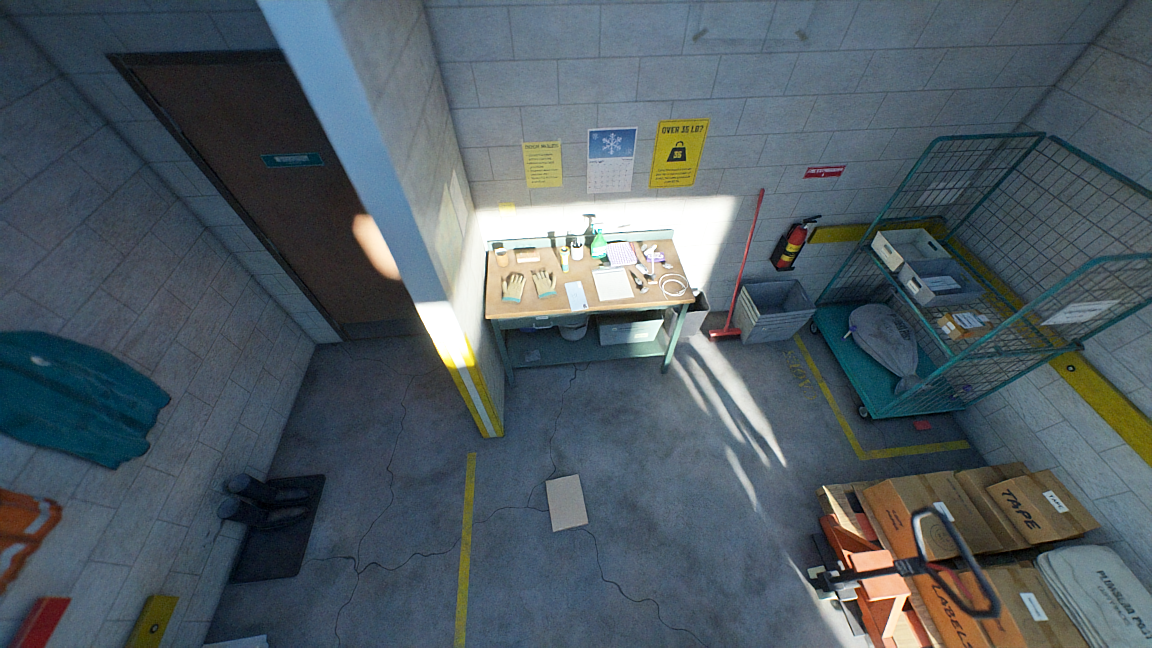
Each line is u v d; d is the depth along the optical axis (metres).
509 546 2.399
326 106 1.021
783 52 1.933
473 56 1.804
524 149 2.175
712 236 2.840
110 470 1.742
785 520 2.503
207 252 2.328
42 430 1.438
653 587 2.277
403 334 3.338
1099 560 1.945
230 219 2.316
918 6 1.841
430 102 1.629
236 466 2.407
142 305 1.936
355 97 1.012
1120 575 1.910
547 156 2.222
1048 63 2.118
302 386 3.060
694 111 2.114
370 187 1.212
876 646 2.063
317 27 0.892
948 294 2.287
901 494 2.220
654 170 2.366
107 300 1.786
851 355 3.028
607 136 2.169
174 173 2.071
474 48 1.780
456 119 2.013
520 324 2.445
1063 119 2.191
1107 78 2.009
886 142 2.390
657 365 3.210
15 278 1.486
